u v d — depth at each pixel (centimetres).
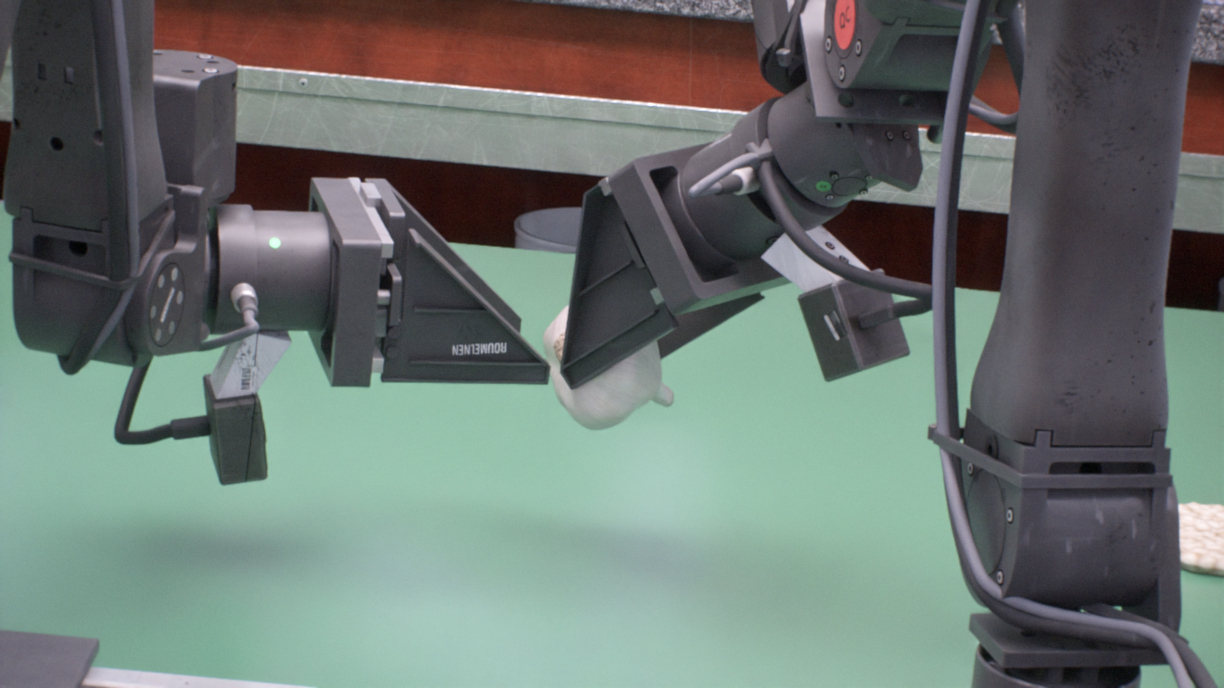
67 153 127.9
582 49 213.3
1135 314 108.1
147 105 129.7
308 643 136.5
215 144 137.3
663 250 137.9
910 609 146.8
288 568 145.2
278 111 215.6
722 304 146.2
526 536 152.1
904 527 158.1
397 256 141.0
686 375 181.0
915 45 127.8
